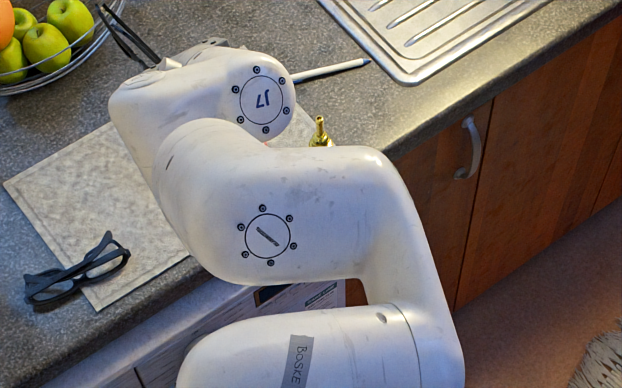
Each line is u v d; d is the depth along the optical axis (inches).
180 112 31.08
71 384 49.74
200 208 22.63
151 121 30.87
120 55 54.84
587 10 56.27
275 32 55.57
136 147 31.59
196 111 31.44
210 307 51.83
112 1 54.16
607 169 79.87
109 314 48.12
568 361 86.90
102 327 47.89
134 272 48.92
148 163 31.81
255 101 32.16
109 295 48.38
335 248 23.43
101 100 53.54
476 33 55.36
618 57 64.67
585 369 86.18
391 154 52.88
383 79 54.21
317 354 21.20
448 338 22.32
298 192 22.77
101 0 56.48
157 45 55.14
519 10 55.95
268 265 23.08
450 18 56.20
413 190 60.06
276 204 22.59
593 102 67.58
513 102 59.79
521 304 89.27
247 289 52.51
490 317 88.71
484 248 75.23
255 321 21.71
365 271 24.30
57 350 47.30
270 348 20.99
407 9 56.69
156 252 49.40
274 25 55.78
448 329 22.43
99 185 51.06
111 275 48.84
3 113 53.14
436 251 69.61
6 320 47.97
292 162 23.09
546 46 55.28
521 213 74.66
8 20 49.86
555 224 81.55
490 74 54.36
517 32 55.60
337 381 21.22
